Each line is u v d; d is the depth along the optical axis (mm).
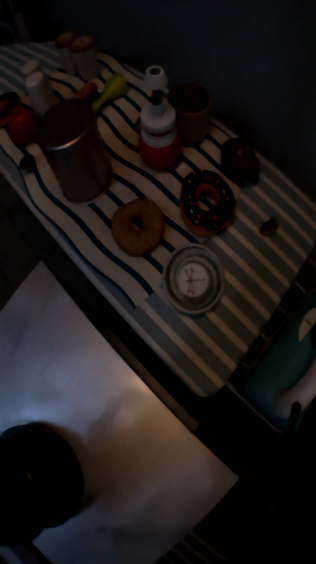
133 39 742
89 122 389
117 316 1358
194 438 520
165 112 429
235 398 1232
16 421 540
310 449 1132
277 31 409
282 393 348
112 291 471
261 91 562
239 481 1125
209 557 1012
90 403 547
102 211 509
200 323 451
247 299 456
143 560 448
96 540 465
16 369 570
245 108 642
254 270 468
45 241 1480
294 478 1101
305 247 473
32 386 560
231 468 532
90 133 395
